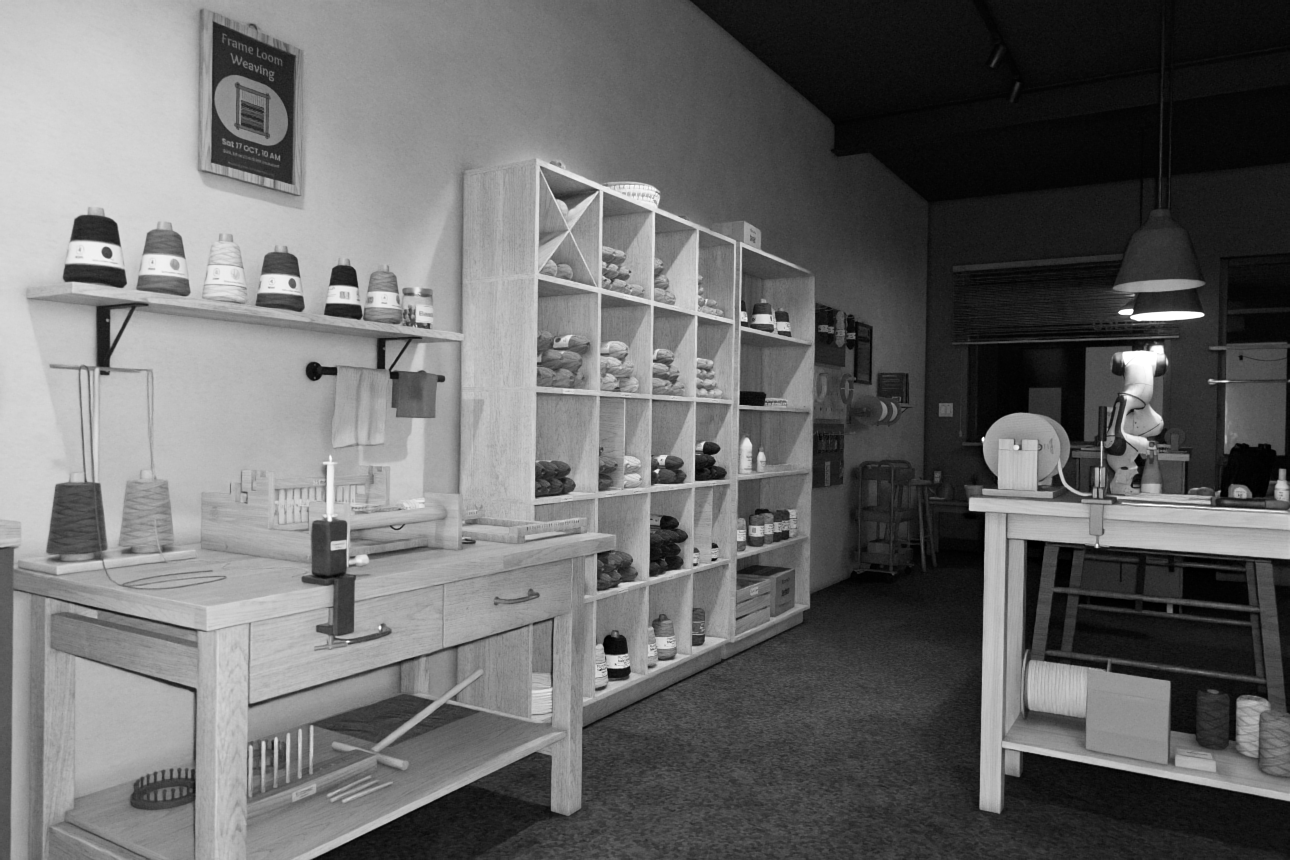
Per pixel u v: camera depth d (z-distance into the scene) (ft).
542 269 9.561
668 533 11.844
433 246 9.341
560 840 7.483
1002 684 8.116
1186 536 7.432
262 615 5.074
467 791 8.441
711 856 7.248
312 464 8.116
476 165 9.870
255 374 7.610
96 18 6.471
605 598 11.465
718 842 7.492
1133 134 19.790
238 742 5.182
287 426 7.886
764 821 7.903
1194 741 8.183
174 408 7.015
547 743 7.714
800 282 15.911
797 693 11.696
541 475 9.462
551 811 8.037
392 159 8.849
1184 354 22.760
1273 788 7.129
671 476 11.838
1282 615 17.205
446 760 7.192
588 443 10.215
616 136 12.201
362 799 6.430
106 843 5.835
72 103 6.344
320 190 8.136
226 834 5.128
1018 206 24.779
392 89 8.833
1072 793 8.619
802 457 15.889
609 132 12.056
